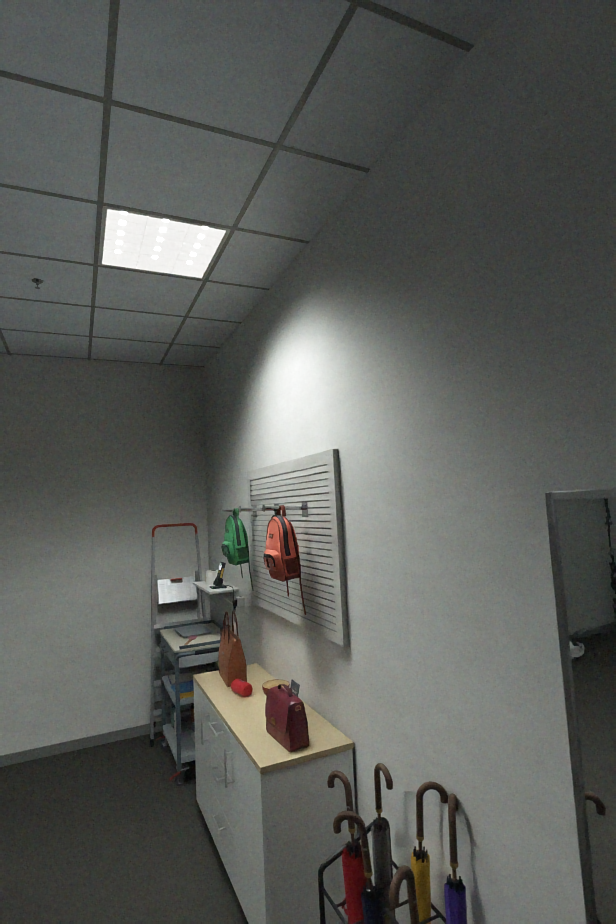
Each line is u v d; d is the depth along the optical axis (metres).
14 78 1.564
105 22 1.403
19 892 2.528
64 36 1.438
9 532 4.037
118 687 4.232
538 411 1.321
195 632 3.920
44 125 1.760
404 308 1.860
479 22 1.459
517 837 1.388
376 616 2.040
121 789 3.431
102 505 4.341
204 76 1.594
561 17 1.255
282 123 1.805
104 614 4.251
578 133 1.213
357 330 2.172
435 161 1.697
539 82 1.315
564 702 1.252
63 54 1.494
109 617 4.264
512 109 1.396
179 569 4.542
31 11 1.363
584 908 1.204
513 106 1.393
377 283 2.027
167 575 4.494
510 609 1.408
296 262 2.774
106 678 4.203
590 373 1.186
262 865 2.001
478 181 1.515
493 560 1.465
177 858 2.719
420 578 1.778
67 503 4.232
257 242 2.604
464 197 1.570
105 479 4.374
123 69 1.554
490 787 1.478
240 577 3.747
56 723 4.021
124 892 2.493
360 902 1.628
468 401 1.557
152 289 3.089
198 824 3.005
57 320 3.499
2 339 3.807
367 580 2.103
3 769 3.789
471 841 1.550
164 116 1.744
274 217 2.387
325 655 2.462
